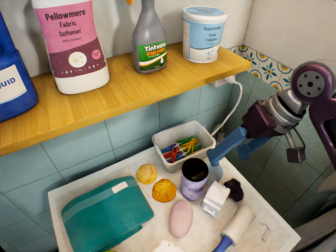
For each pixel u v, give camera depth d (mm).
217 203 498
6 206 593
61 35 318
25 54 409
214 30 459
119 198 541
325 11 504
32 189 621
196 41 476
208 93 860
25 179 584
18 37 383
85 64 364
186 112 850
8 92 302
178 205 552
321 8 510
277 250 478
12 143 287
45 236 802
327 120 274
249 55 794
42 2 279
